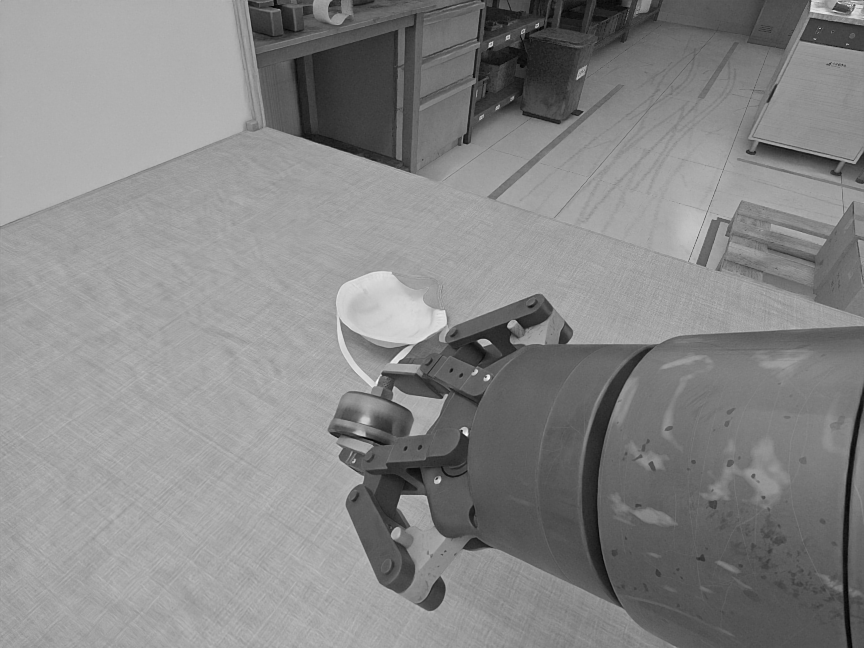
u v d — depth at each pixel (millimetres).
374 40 2043
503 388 158
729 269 1881
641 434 111
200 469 473
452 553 182
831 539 80
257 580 403
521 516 141
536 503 135
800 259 2204
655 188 2644
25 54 697
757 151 3135
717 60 4856
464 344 249
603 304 702
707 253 2190
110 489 452
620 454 114
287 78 2206
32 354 566
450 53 2308
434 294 607
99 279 672
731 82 4296
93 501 443
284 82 2200
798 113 2841
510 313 231
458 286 711
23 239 728
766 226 2151
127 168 882
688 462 101
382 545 188
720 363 110
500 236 819
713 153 3062
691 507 98
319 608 391
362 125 2304
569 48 2966
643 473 108
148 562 408
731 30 5906
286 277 701
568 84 3082
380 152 2336
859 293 1410
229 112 1021
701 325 681
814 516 82
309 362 584
